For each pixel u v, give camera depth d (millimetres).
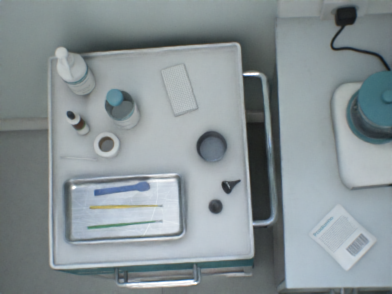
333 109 1429
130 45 1689
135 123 1496
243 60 1802
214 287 2249
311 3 1356
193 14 1518
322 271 1414
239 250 1446
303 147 1468
